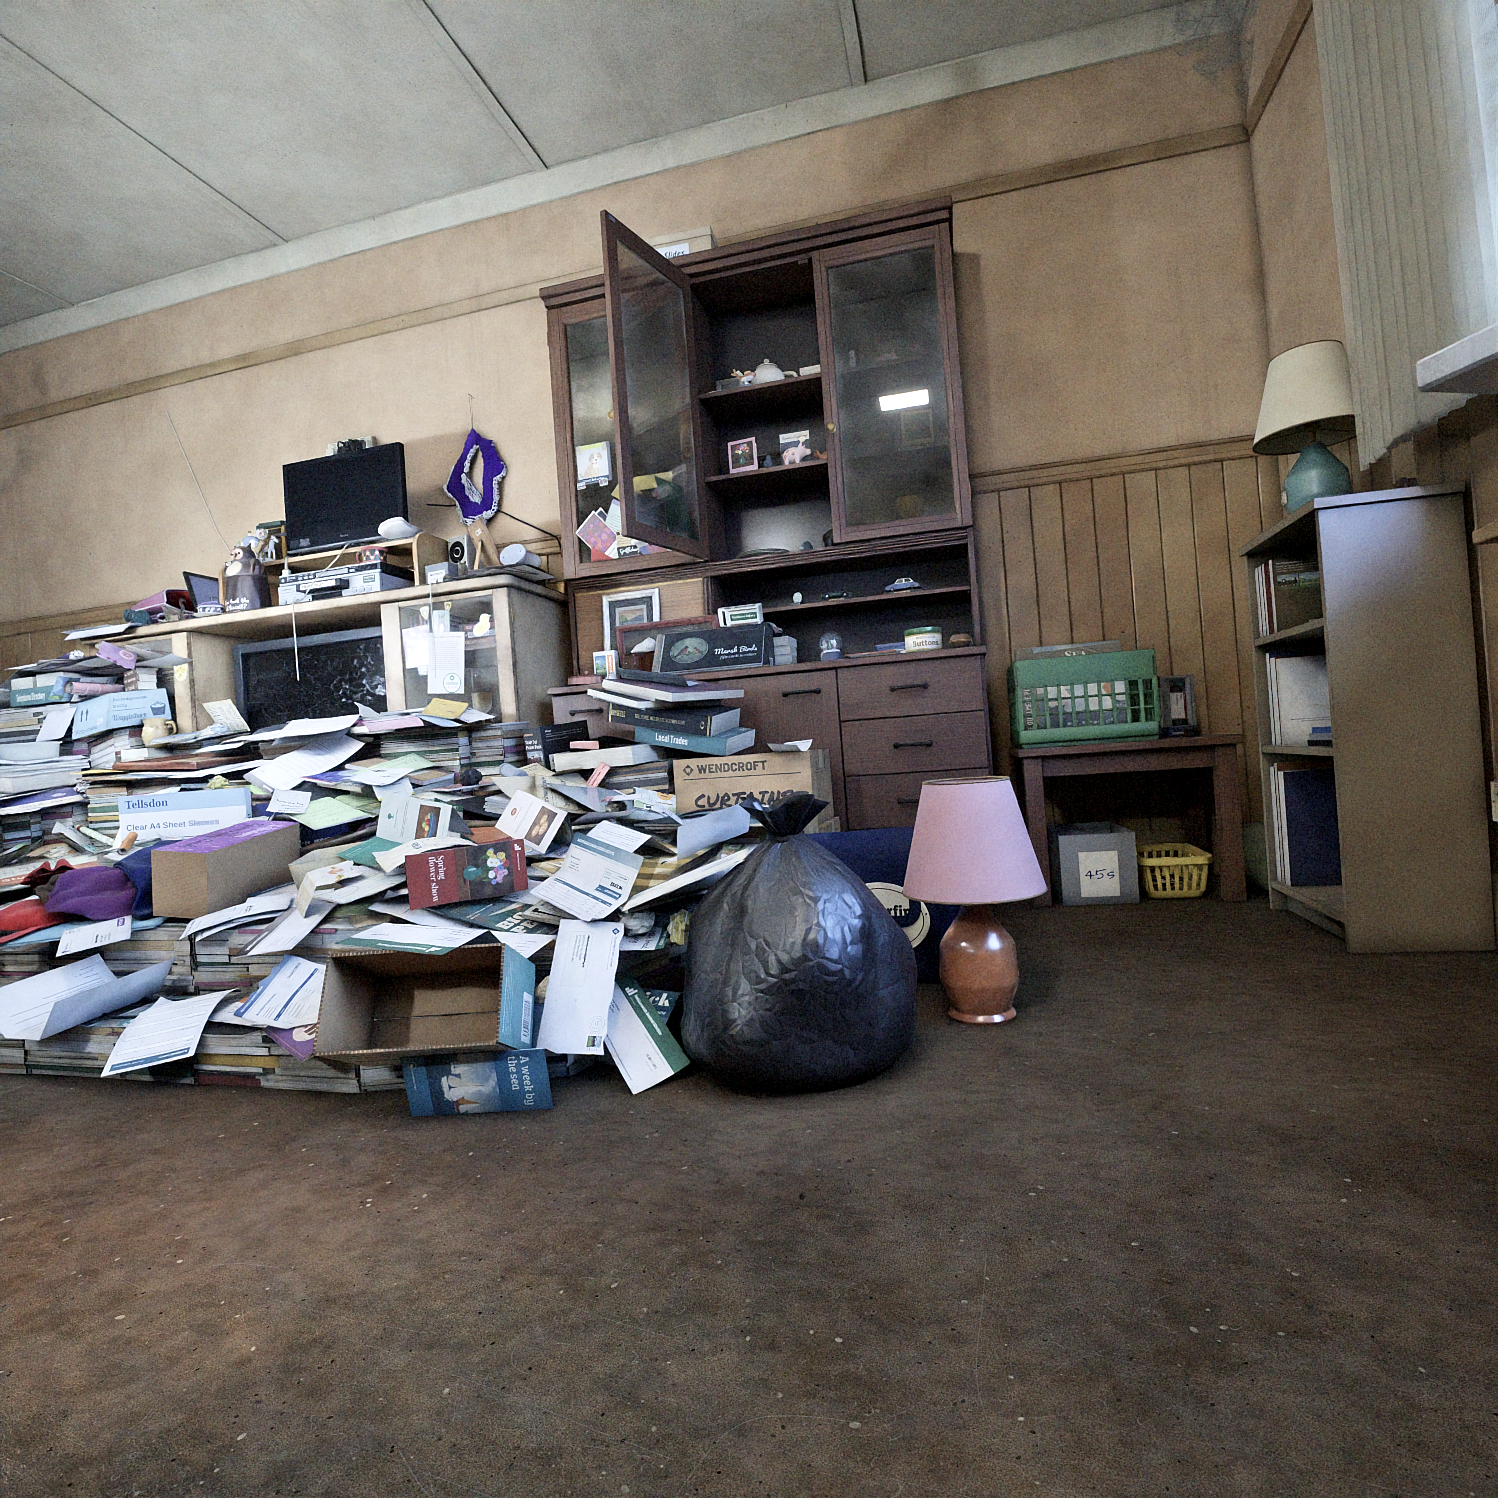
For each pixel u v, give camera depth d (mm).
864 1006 1184
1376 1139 925
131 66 2439
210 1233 906
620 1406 624
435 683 2684
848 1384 630
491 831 1812
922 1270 762
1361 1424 553
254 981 1527
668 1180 961
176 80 2507
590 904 1404
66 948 1502
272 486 3453
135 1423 631
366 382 3330
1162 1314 678
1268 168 2404
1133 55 2602
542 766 2405
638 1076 1244
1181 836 2589
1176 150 2569
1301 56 2129
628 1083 1231
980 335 2736
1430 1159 873
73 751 2805
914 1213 857
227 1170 1055
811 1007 1161
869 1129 1053
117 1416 639
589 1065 1341
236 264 3425
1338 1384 589
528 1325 724
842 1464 558
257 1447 603
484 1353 691
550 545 3117
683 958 1515
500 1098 1183
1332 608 1639
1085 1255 765
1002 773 2730
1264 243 2485
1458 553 1582
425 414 3264
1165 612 2599
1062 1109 1067
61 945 1520
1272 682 1994
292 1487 566
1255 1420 565
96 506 3700
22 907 1688
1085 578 2656
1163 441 2603
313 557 2966
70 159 2782
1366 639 1624
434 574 2860
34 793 2522
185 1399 655
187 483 3567
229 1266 840
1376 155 1535
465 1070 1173
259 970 1517
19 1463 595
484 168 3014
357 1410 635
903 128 2786
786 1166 974
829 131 2849
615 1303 746
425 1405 636
